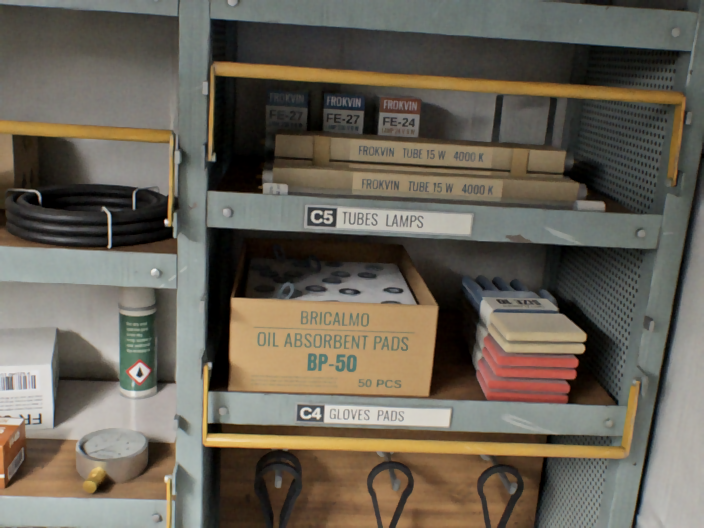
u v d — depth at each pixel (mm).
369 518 1385
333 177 1026
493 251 1413
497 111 1272
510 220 964
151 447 1201
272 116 1205
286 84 1314
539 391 1054
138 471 1118
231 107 1279
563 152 1107
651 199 1040
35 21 1265
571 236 974
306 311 1013
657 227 977
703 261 967
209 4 878
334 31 1295
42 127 894
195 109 907
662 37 914
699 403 960
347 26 891
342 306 1015
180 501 1045
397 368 1045
